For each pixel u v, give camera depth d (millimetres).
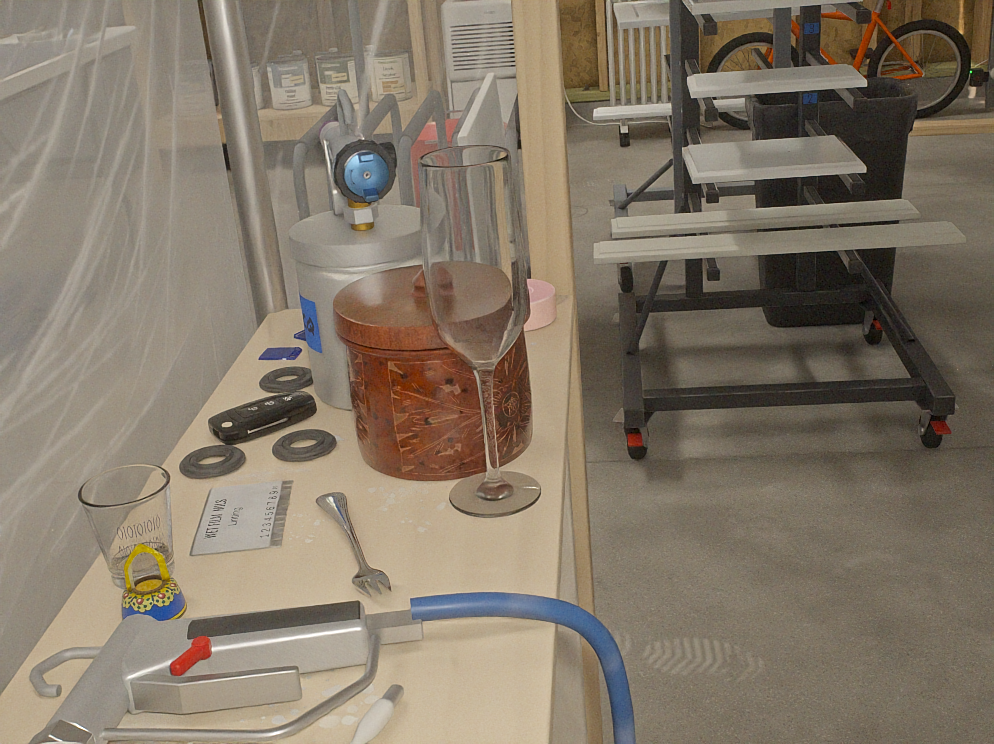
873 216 2507
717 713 1763
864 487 2324
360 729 563
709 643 1916
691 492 2360
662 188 3872
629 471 2459
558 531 731
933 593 1991
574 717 1229
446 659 623
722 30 5478
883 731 1701
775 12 3087
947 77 5355
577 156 4983
